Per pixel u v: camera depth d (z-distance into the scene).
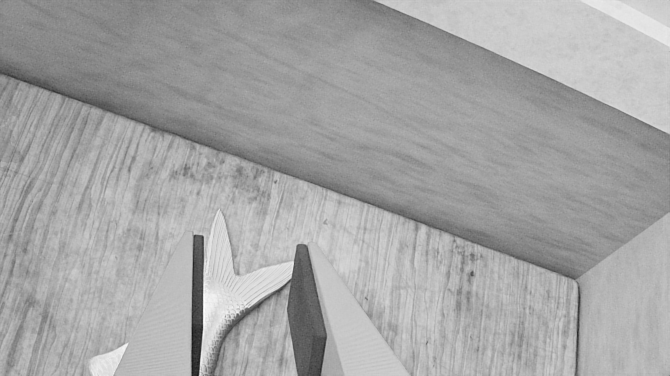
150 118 0.340
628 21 0.278
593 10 0.274
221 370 0.313
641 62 0.292
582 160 0.349
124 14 0.291
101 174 0.317
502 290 0.390
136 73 0.317
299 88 0.322
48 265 0.294
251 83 0.321
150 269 0.313
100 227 0.309
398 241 0.373
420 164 0.358
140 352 0.119
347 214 0.365
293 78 0.318
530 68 0.300
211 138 0.350
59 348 0.285
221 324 0.311
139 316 0.305
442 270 0.378
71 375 0.284
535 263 0.415
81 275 0.299
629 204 0.371
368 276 0.359
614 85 0.303
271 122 0.340
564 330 0.398
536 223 0.387
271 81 0.320
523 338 0.385
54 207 0.302
